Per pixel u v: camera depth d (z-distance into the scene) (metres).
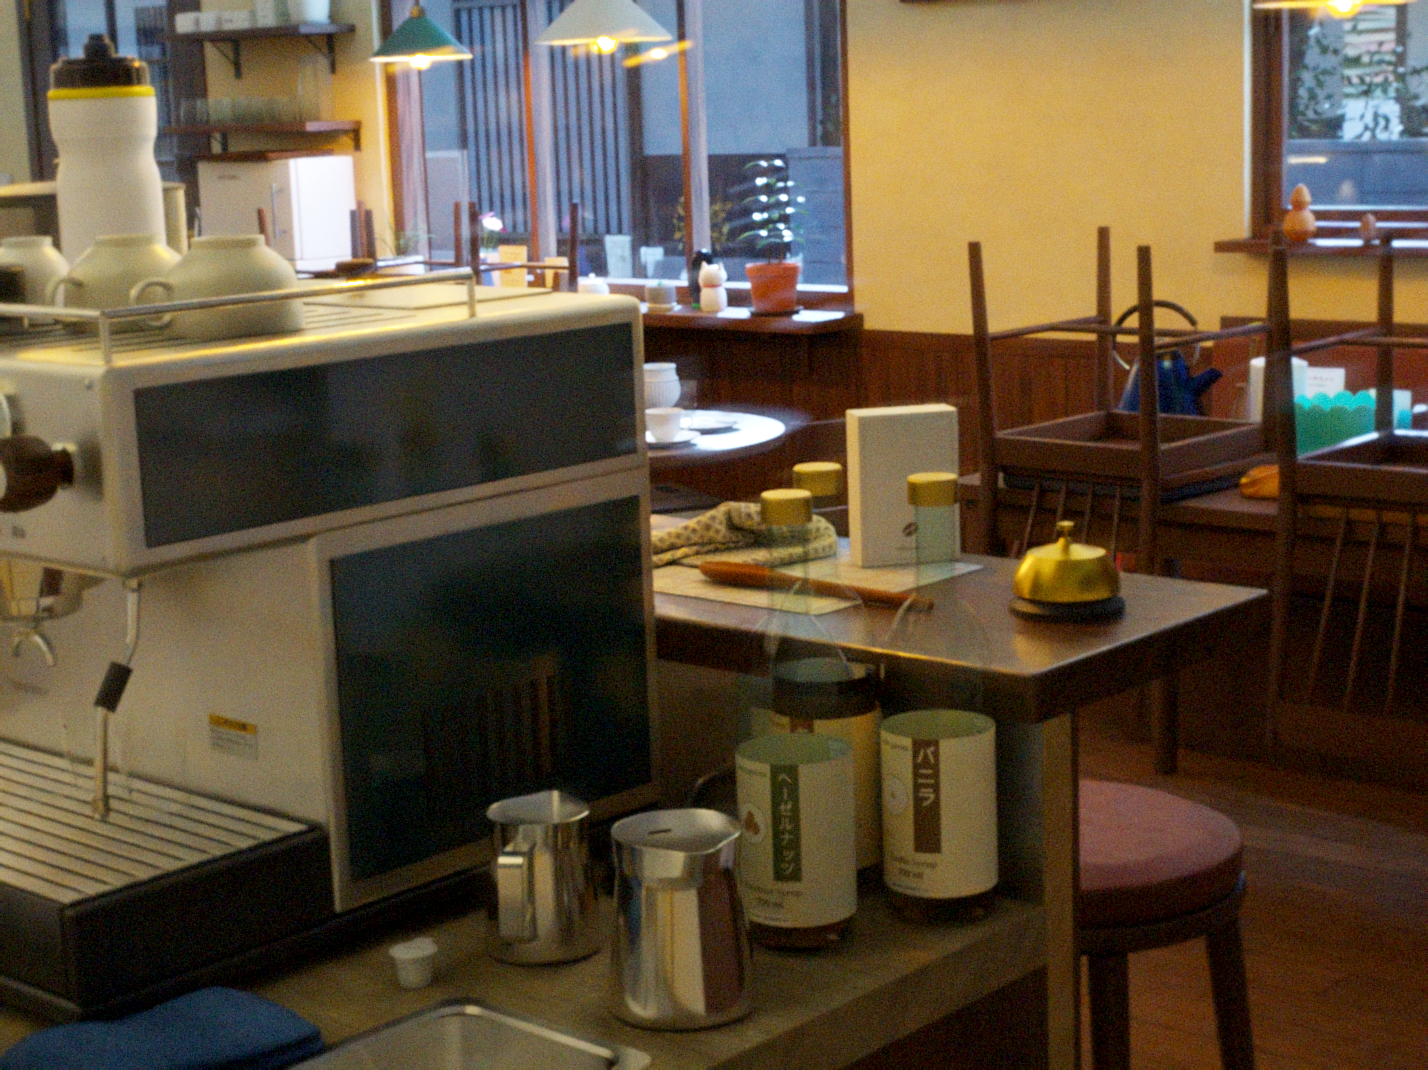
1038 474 4.263
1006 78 5.691
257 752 1.578
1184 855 2.161
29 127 8.392
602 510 1.692
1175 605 1.764
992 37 5.699
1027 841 1.615
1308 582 4.865
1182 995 3.799
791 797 1.511
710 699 1.791
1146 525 4.070
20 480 1.379
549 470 1.651
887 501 1.931
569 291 6.341
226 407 1.445
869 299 6.067
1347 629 4.864
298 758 1.549
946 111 5.820
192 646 1.608
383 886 1.578
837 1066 1.460
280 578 1.532
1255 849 4.493
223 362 1.444
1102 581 1.726
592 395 1.674
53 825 1.565
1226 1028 2.306
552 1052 1.424
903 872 1.579
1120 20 5.462
